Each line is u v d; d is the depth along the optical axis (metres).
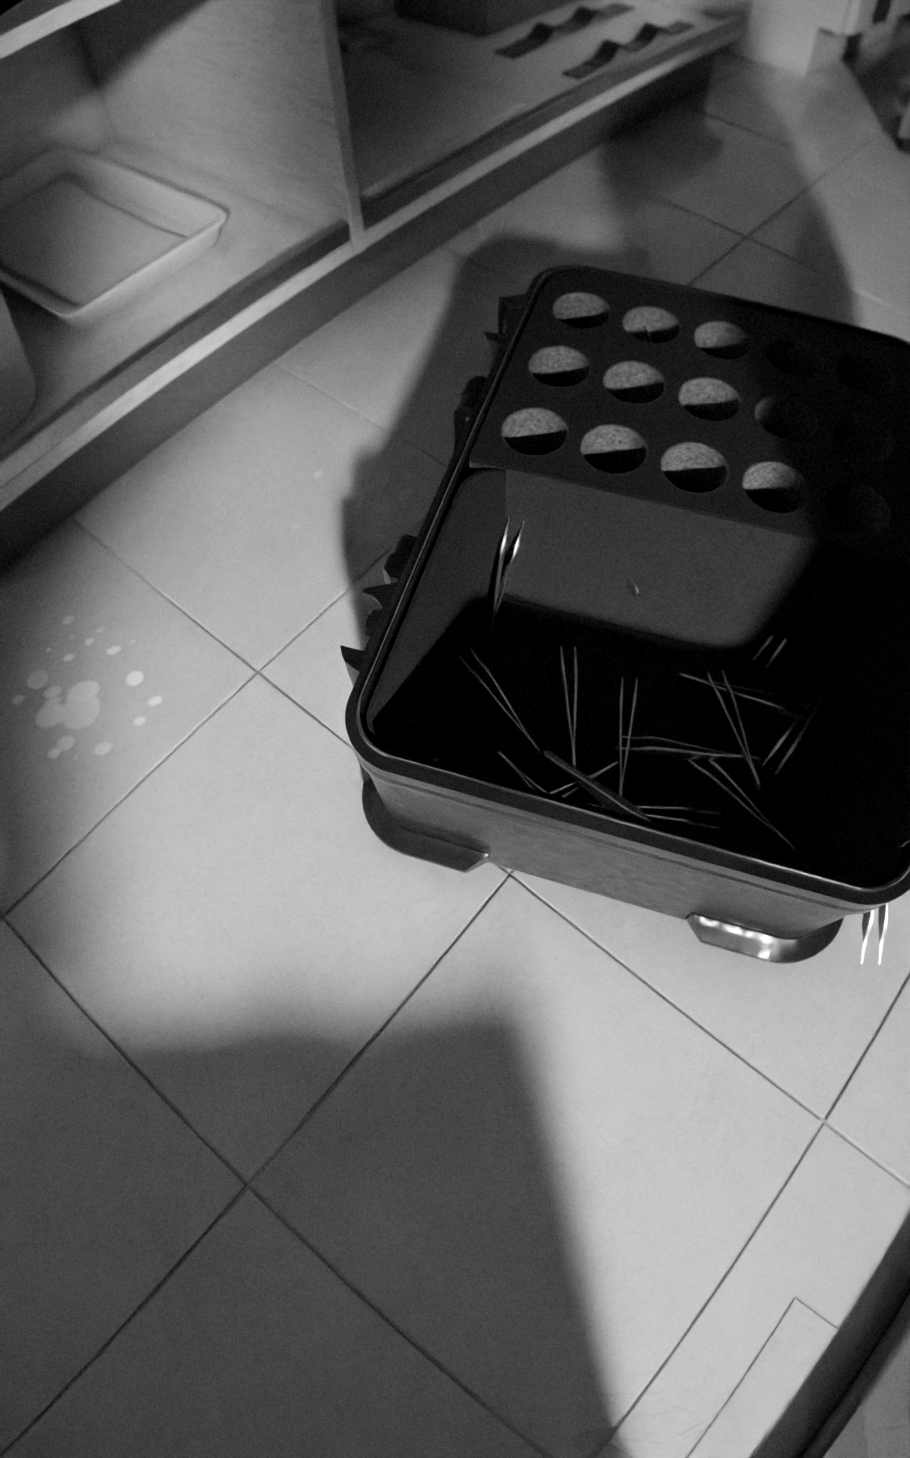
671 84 1.086
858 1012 0.555
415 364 0.844
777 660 0.666
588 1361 0.462
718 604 0.622
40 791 0.630
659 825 0.442
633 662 0.673
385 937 0.580
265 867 0.603
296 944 0.578
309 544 0.737
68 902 0.590
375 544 0.737
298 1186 0.508
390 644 0.501
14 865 0.602
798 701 0.656
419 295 0.898
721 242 0.952
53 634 0.696
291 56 0.625
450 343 0.859
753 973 0.568
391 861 0.605
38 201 0.831
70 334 0.720
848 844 0.516
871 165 1.059
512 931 0.582
